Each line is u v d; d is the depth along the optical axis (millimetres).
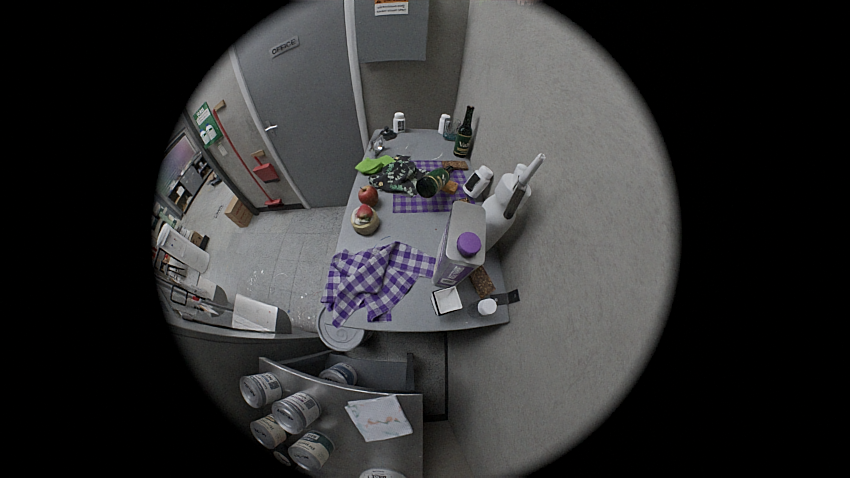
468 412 420
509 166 359
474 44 354
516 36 152
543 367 184
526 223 309
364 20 278
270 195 1347
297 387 284
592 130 111
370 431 235
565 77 111
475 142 564
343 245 421
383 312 335
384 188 512
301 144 933
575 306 159
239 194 1175
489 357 399
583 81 84
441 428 550
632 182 70
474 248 220
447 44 451
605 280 114
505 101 311
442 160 626
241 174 1002
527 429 129
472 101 525
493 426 236
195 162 1569
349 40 390
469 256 228
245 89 391
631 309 64
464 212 273
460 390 573
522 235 324
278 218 1528
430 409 753
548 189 234
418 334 1065
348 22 292
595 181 130
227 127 547
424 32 361
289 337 585
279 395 234
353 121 857
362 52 433
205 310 272
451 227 257
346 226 452
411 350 1002
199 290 471
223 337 211
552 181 220
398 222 464
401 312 344
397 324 330
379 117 852
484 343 453
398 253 414
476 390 420
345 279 341
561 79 121
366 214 398
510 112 304
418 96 740
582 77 81
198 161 1830
